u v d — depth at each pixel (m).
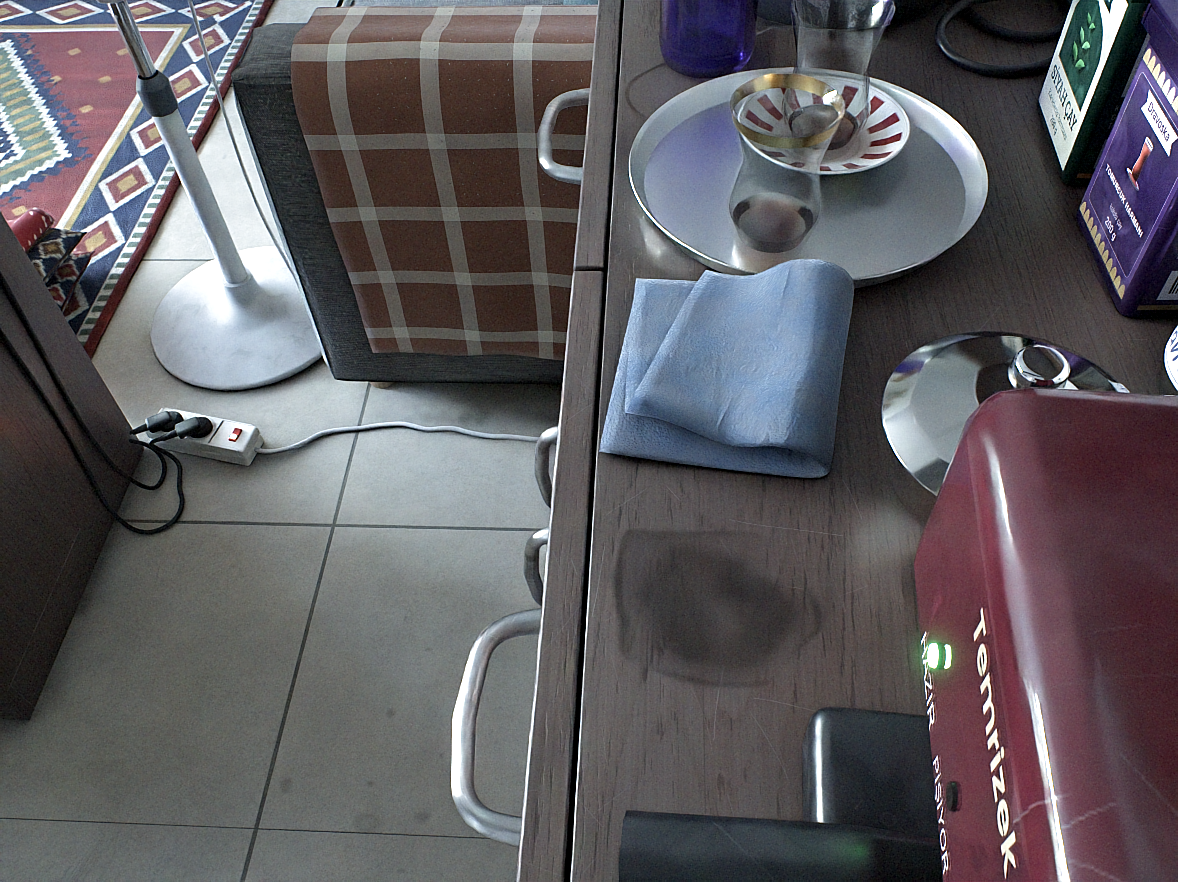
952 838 0.213
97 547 1.492
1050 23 0.720
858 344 0.527
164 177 2.079
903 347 0.525
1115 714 0.173
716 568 0.444
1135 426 0.212
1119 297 0.530
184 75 2.326
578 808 0.380
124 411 1.680
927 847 0.257
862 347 0.526
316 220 1.350
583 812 0.379
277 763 1.287
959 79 0.679
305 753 1.294
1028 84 0.673
